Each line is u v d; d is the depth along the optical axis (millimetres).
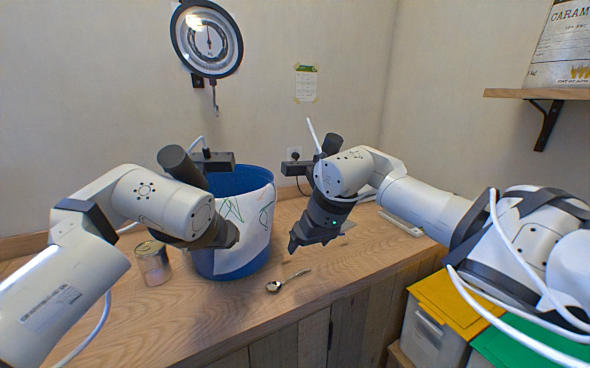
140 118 828
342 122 1253
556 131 770
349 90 1208
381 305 903
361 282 742
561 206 247
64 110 733
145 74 795
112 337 547
